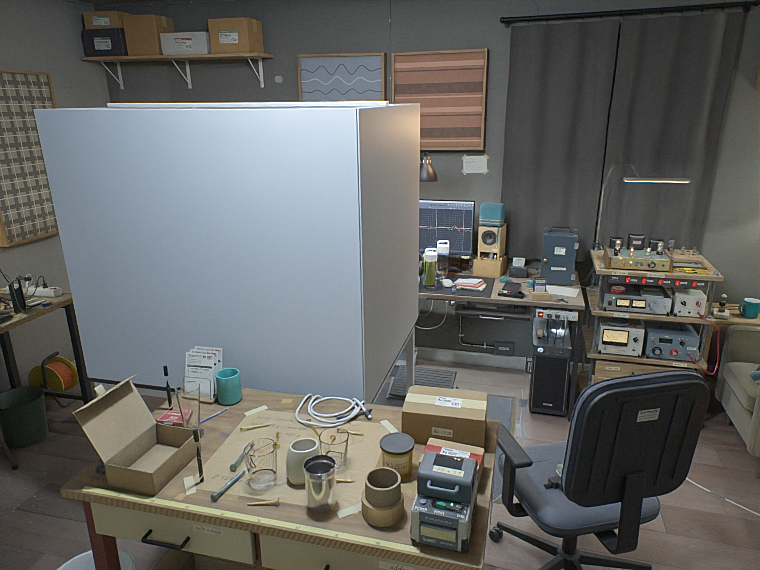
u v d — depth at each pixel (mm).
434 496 1301
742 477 2841
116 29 3742
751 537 2467
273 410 1849
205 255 1988
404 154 2323
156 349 2178
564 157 3408
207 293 2035
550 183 3478
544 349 3250
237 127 1807
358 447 1645
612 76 3221
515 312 3225
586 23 3193
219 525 1393
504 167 3541
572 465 1736
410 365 2928
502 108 3473
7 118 3316
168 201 1960
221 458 1608
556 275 3365
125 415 1589
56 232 3689
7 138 3324
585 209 3466
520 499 2049
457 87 3444
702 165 3259
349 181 1762
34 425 3175
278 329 2002
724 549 2403
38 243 3647
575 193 3499
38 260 3656
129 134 1920
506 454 1948
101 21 3760
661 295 3043
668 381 1679
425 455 1359
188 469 1565
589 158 3380
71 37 3802
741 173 3251
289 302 1956
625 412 1664
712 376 3376
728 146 3227
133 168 1957
